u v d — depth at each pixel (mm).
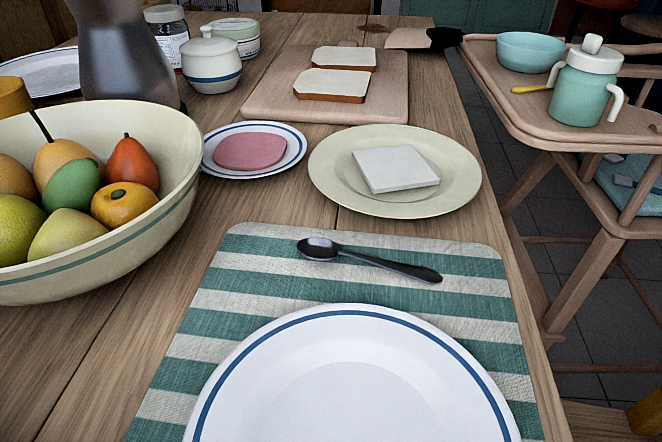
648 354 1127
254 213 419
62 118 417
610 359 1117
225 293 334
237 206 428
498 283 343
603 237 717
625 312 1243
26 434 247
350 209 424
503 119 574
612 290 1312
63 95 649
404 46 798
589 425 538
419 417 252
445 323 312
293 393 264
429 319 315
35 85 672
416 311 320
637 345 1151
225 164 468
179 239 388
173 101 537
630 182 751
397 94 615
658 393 501
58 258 245
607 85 503
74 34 2452
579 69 507
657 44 803
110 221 331
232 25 759
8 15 1971
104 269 279
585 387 1055
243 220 410
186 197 320
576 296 766
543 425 254
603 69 493
